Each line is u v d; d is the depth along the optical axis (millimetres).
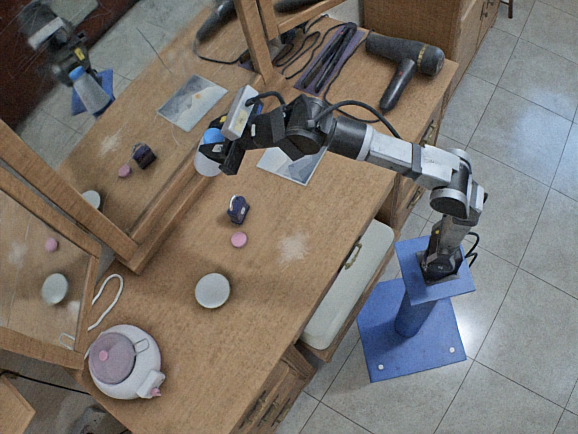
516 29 2265
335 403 1627
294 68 1334
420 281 1067
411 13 1575
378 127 1202
